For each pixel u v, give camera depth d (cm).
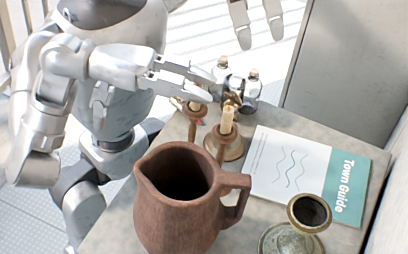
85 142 123.8
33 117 81.8
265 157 100.4
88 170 124.2
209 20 269.5
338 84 130.2
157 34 102.3
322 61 127.6
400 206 75.9
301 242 85.3
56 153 88.3
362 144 105.0
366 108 131.4
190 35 261.8
